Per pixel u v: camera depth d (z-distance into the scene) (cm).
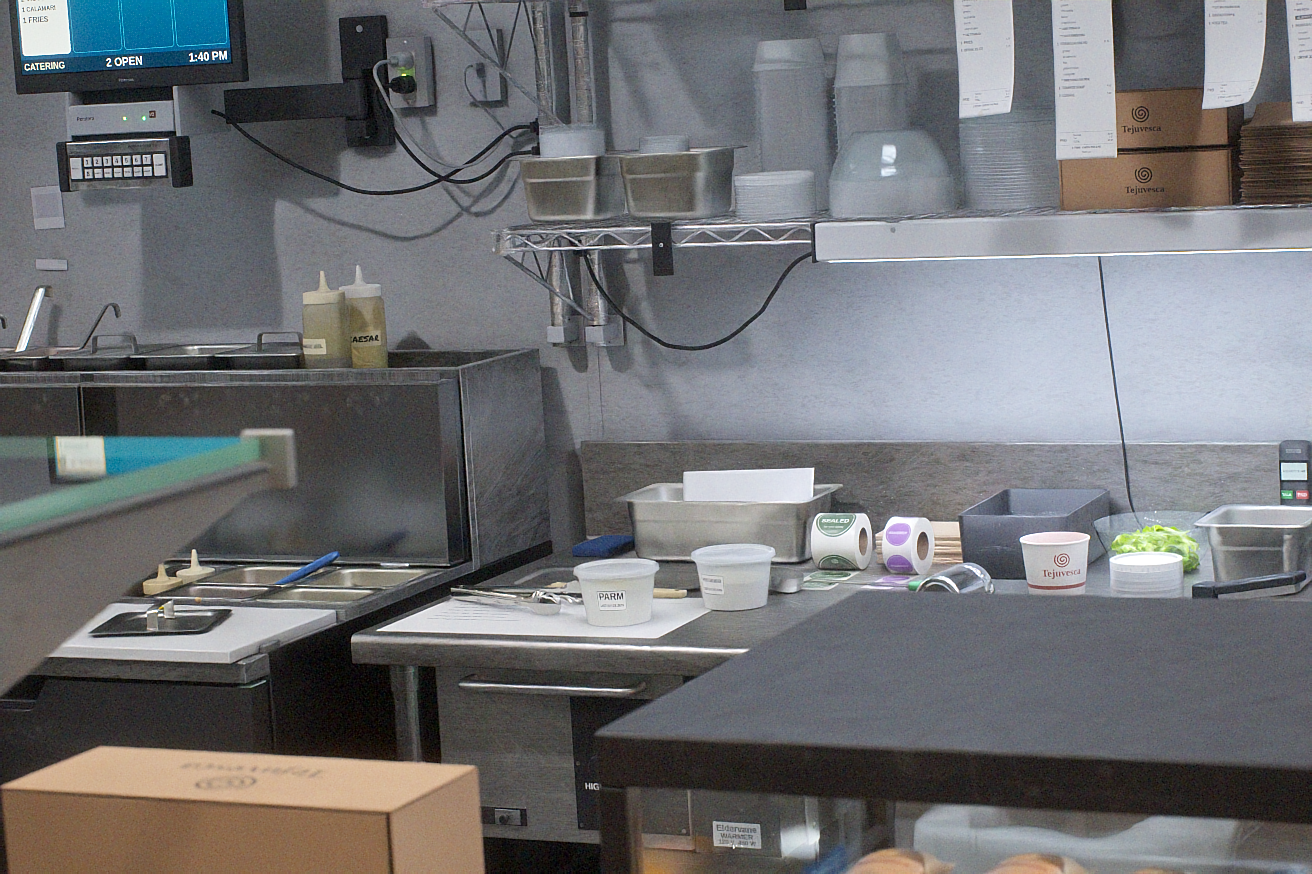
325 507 475.4
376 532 472.1
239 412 479.8
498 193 493.5
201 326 521.1
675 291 482.8
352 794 155.1
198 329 521.5
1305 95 379.3
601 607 415.9
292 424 476.0
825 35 466.0
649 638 407.1
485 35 488.1
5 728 429.3
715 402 482.7
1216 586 401.1
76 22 488.2
